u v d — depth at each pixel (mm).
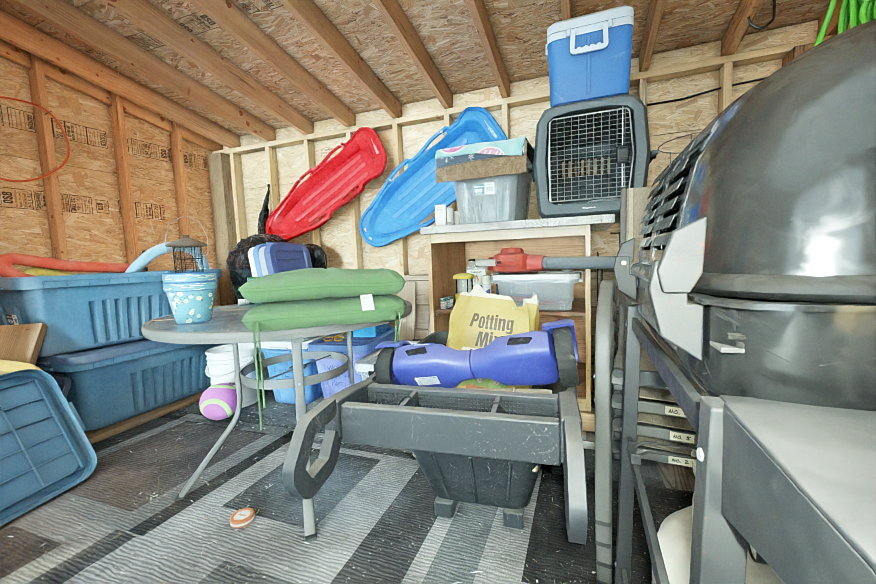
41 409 1627
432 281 2038
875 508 146
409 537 1231
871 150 234
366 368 2036
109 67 2496
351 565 1128
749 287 264
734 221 287
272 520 1338
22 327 1890
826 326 243
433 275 2062
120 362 2136
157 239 3003
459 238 1960
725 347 274
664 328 310
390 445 915
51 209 2375
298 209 3109
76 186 2535
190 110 2997
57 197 2377
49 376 1689
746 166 285
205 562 1164
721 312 283
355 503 1411
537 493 1431
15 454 1492
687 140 2234
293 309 1102
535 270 1897
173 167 3112
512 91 2554
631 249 695
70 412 1698
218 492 1516
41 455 1558
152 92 2738
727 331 280
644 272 482
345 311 1141
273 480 1583
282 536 1258
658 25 1861
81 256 2557
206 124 3121
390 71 2465
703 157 346
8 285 1867
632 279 686
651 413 978
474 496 1263
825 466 174
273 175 3260
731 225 289
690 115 2217
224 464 1726
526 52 2263
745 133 292
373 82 2463
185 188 3123
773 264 263
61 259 2392
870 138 235
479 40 2173
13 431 1512
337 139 3068
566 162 2339
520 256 1891
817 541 151
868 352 237
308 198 3071
